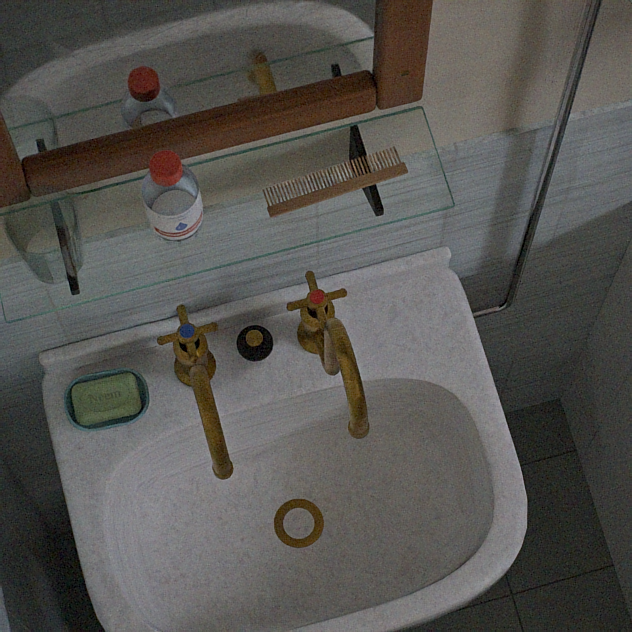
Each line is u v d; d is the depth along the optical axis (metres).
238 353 2.019
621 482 2.563
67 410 1.980
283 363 2.014
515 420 2.836
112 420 1.986
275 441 2.109
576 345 2.577
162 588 2.058
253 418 2.036
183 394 2.003
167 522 2.092
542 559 2.759
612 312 2.364
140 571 2.046
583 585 2.744
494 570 1.932
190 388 2.005
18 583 2.149
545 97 1.723
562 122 1.721
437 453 2.107
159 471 2.068
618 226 2.125
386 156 1.638
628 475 2.508
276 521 2.097
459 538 2.067
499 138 1.769
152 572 2.061
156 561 2.070
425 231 1.959
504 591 2.742
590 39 1.560
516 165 1.849
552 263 2.188
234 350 2.020
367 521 2.097
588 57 1.661
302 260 1.939
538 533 2.773
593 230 2.113
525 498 1.962
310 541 2.088
